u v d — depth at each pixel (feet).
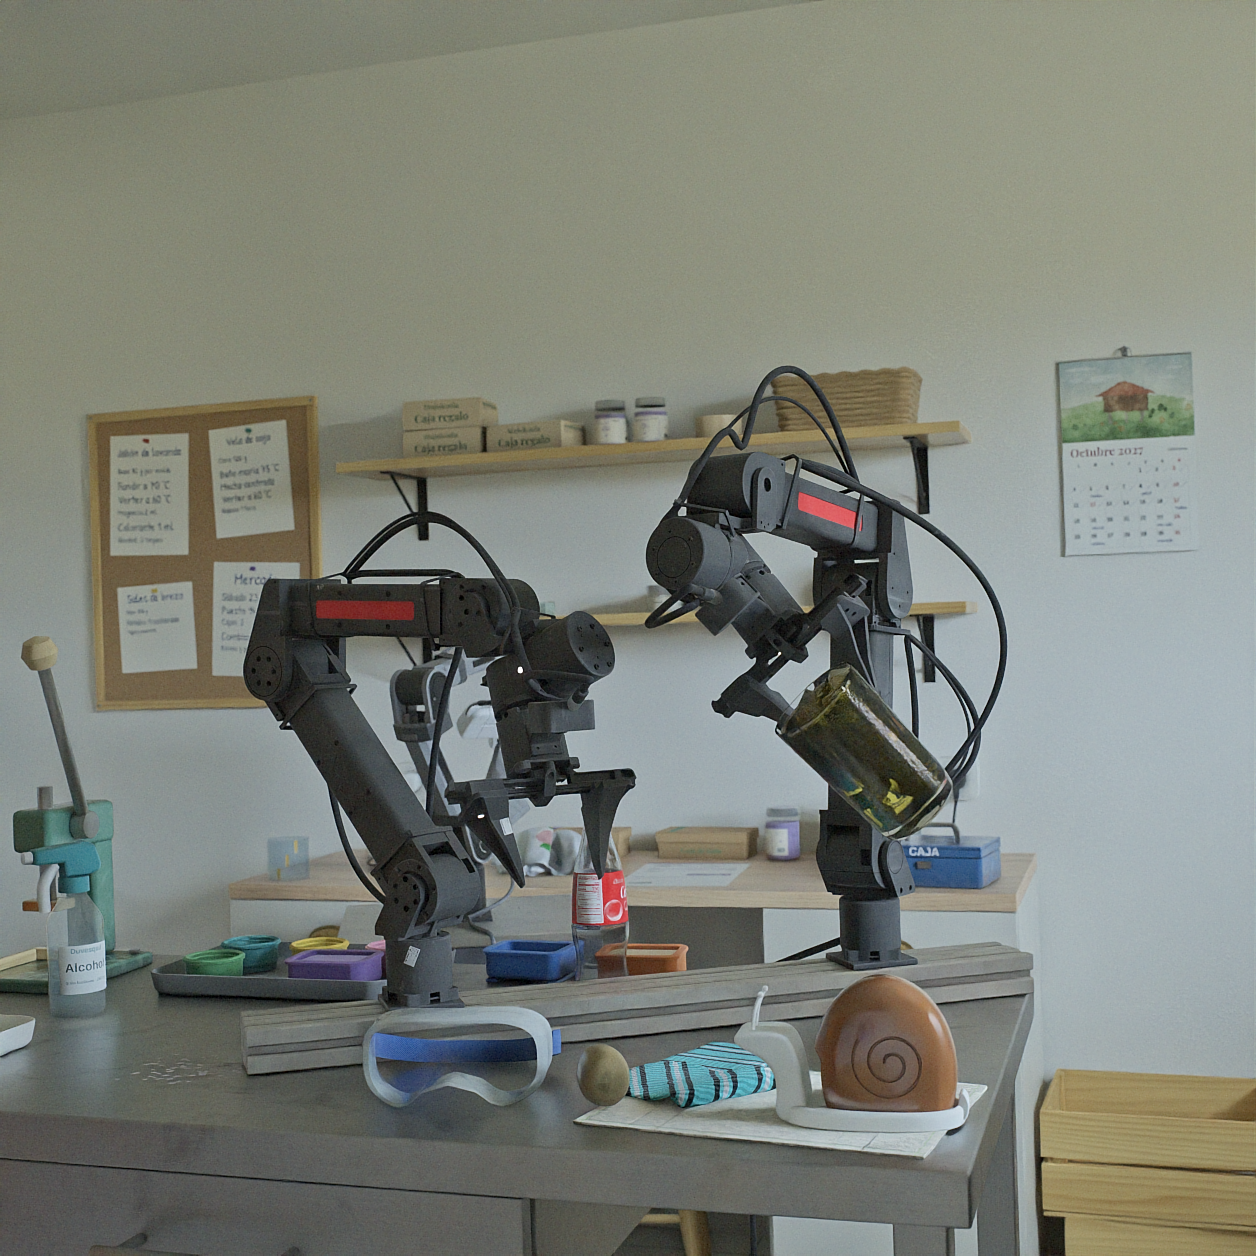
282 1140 4.300
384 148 12.288
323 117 12.435
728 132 11.520
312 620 5.230
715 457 4.945
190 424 12.733
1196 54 10.611
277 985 5.869
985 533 11.019
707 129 11.564
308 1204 4.323
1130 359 10.711
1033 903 10.450
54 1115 4.508
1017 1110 9.253
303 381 12.492
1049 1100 10.070
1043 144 10.896
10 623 13.270
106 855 6.620
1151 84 10.694
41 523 13.180
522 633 4.799
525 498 11.973
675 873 10.484
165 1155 4.403
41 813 6.269
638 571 11.726
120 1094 4.695
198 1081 4.813
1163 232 10.678
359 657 12.365
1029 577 10.937
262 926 10.637
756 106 11.461
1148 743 10.720
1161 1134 9.617
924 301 11.130
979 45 11.014
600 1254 4.680
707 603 4.558
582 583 11.849
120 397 12.961
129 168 12.930
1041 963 10.924
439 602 4.954
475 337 12.081
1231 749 10.571
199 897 12.774
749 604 4.652
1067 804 10.871
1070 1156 9.790
